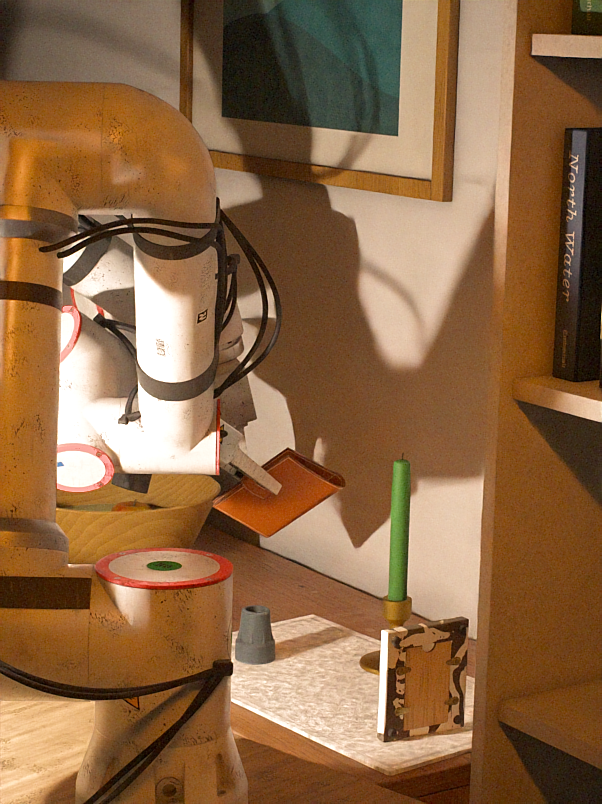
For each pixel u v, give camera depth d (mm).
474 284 2280
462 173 2280
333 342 2528
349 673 2168
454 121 2280
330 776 1782
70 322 2076
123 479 2166
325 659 2213
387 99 2373
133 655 1629
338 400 2531
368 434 2483
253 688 2113
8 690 1643
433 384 2362
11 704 1944
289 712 2044
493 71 2218
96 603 1635
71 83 1726
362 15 2400
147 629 1625
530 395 1734
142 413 1996
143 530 2464
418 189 2325
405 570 2164
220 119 2690
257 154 2622
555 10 1705
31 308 1685
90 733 1872
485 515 1779
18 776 1764
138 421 2014
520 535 1791
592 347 1744
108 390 2054
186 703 1642
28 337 1680
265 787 1753
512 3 1685
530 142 1715
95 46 2981
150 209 1741
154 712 1639
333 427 2546
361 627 2344
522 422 1768
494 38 2211
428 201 2338
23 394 1671
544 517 1803
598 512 1840
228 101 2669
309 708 2057
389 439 2447
